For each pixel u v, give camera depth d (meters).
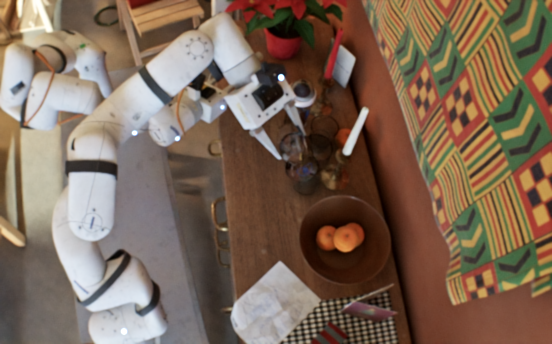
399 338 1.037
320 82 1.244
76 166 0.674
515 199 0.527
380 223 1.111
